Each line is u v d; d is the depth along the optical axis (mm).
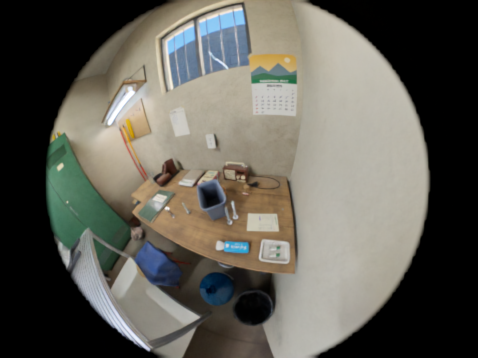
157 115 718
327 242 210
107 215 685
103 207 642
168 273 562
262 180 778
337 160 220
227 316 444
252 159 799
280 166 768
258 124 619
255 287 667
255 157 781
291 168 750
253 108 560
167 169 865
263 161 783
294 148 648
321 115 281
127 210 1279
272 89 454
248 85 472
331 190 246
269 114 558
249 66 390
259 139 683
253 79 440
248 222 507
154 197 685
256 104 539
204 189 602
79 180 330
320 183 320
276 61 333
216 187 617
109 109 476
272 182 747
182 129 770
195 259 920
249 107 562
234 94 526
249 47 327
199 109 634
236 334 289
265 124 607
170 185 836
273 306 378
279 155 715
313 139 379
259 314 371
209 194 630
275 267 316
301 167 547
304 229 396
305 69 293
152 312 263
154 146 982
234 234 461
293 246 373
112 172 992
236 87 494
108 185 929
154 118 743
